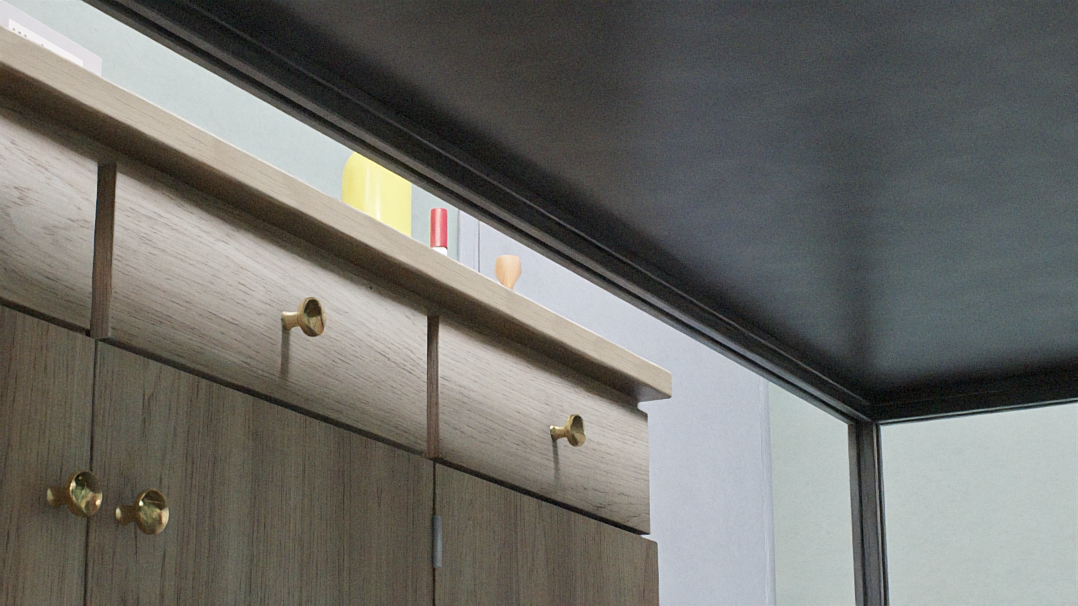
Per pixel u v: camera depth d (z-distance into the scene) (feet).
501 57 5.338
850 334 7.780
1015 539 11.842
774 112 5.703
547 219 6.401
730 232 6.659
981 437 12.062
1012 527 11.865
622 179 6.193
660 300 6.983
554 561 6.950
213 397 5.449
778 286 7.208
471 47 5.277
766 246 6.795
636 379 7.564
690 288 7.201
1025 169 6.133
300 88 5.278
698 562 11.498
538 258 10.322
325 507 5.830
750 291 7.260
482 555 6.545
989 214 6.511
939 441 12.167
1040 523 11.799
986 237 6.723
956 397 8.502
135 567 5.087
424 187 5.924
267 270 5.735
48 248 4.962
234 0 5.003
